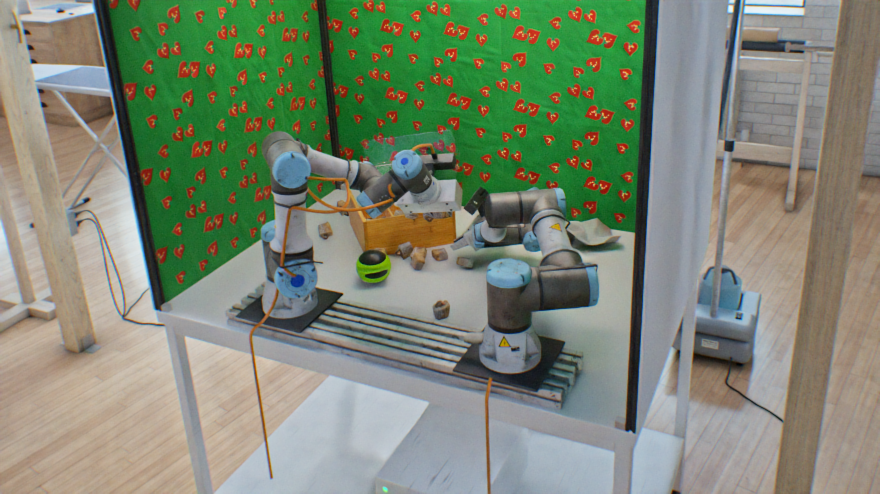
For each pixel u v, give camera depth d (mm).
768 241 4032
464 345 1711
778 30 4293
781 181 4742
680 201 1608
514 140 2333
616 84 2142
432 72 2372
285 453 2395
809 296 1946
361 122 2546
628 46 2092
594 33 2119
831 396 2886
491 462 2101
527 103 2274
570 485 2226
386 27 2387
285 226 1638
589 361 1705
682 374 2314
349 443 2425
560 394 1545
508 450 2140
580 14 2118
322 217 2456
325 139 2572
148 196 1911
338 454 2382
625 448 1520
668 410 2851
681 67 1420
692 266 1920
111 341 3420
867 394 2888
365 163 1836
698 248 1987
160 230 1960
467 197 2471
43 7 6614
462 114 2377
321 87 2516
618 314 1873
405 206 1844
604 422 1521
